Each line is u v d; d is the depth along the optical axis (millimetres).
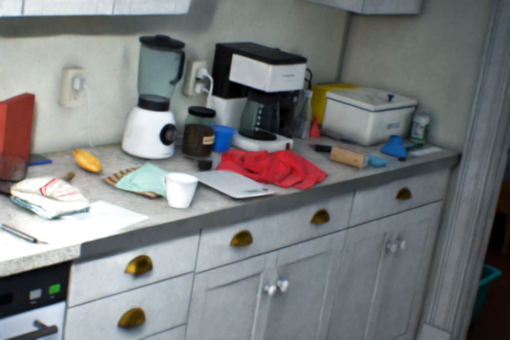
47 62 3064
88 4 2689
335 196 3415
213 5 3589
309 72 4175
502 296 5236
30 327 2458
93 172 3043
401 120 4056
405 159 3790
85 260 2545
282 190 3174
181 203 2843
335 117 3975
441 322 4179
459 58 4018
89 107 3115
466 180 4041
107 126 3344
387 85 4233
